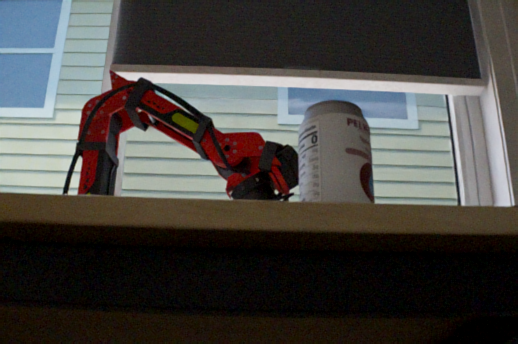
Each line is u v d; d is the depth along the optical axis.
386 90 1.626
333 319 0.781
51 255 0.569
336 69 1.605
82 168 1.182
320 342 0.884
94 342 0.912
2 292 0.554
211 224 0.544
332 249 0.579
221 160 1.141
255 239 0.561
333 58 1.622
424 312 0.564
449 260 0.581
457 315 0.573
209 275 0.569
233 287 0.565
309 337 0.859
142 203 0.548
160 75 1.585
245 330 0.829
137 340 0.891
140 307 0.557
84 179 1.172
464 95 1.675
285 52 1.623
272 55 1.617
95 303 0.555
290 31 1.645
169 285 0.564
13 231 0.556
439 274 0.576
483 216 0.555
